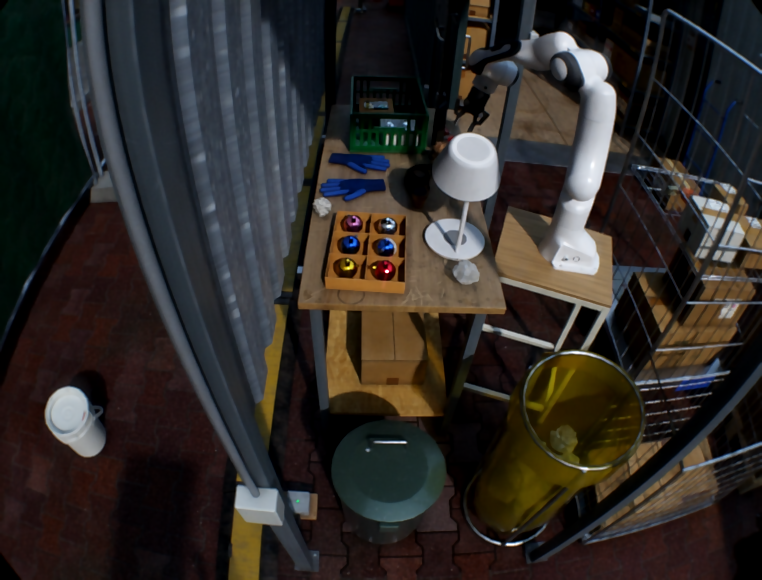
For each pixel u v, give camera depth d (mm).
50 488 1579
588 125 1218
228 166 744
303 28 1311
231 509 1659
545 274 1522
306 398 2079
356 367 1992
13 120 1809
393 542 1628
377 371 1869
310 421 2000
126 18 252
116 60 276
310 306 1333
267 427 1916
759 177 2615
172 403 2004
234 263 762
